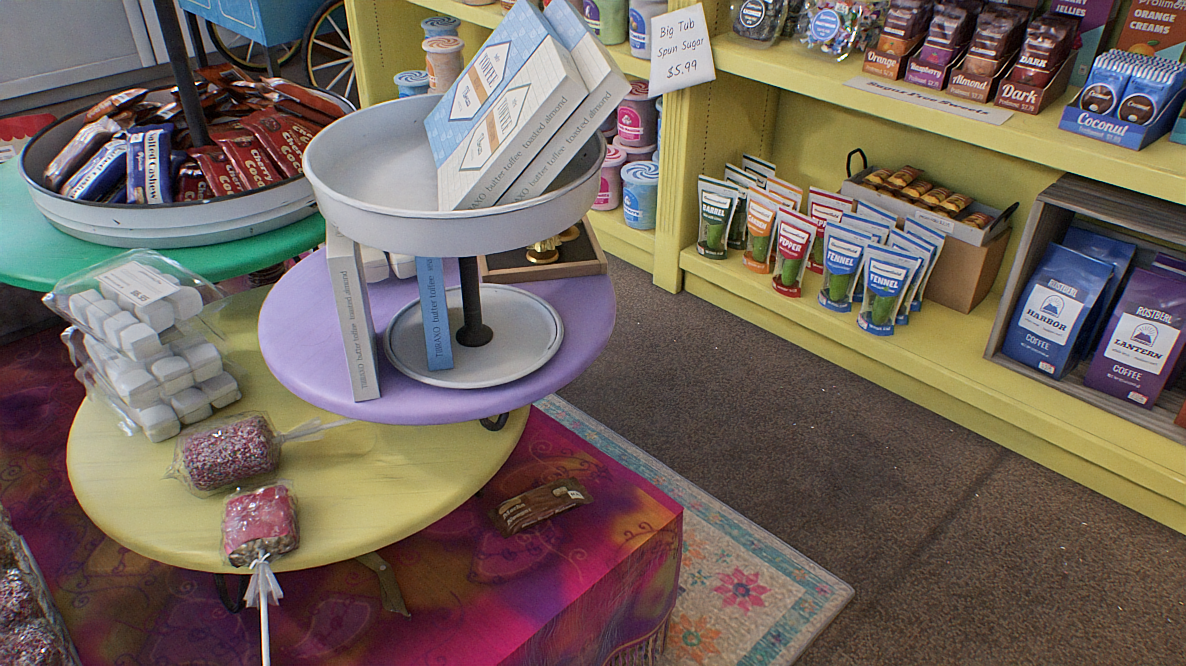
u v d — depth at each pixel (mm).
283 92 1098
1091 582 1462
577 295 863
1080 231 1684
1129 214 1493
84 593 925
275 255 979
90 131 1018
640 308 2120
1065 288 1631
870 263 1769
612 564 957
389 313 836
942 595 1438
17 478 1062
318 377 756
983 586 1454
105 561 960
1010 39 1528
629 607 1051
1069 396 1665
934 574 1473
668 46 1838
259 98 1158
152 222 946
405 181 721
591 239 925
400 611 899
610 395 1851
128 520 769
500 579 939
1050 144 1408
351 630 888
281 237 994
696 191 2051
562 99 586
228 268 952
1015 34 1534
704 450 1715
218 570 743
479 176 608
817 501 1606
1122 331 1589
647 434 1752
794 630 1375
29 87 3061
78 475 814
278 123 1029
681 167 1981
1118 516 1581
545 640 924
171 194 959
